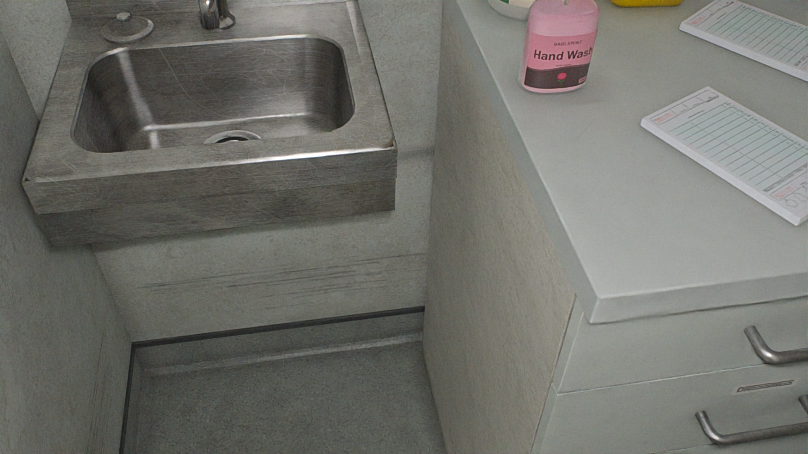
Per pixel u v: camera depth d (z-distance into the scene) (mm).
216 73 978
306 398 1540
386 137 804
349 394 1549
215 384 1561
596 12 734
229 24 971
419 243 1441
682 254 618
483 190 920
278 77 998
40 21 992
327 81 999
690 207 661
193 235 1321
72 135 804
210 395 1541
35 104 1080
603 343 669
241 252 1373
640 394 751
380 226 1388
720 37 865
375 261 1456
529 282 768
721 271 605
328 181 813
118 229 812
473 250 1013
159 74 965
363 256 1440
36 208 769
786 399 820
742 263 612
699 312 661
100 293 1318
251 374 1581
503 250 857
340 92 968
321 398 1540
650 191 676
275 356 1610
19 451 902
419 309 1587
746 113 753
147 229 819
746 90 802
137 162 766
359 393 1551
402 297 1552
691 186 683
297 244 1384
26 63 1032
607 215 652
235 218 831
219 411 1514
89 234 810
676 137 721
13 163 983
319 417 1508
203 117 1016
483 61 846
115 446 1307
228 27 972
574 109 770
